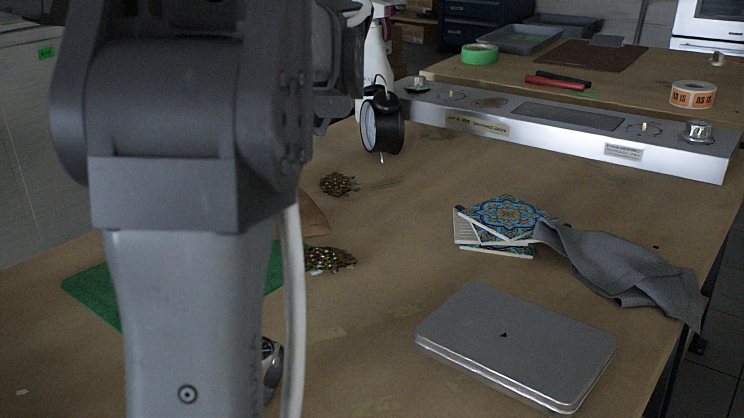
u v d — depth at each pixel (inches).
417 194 42.93
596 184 43.94
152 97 9.17
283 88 9.53
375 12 50.79
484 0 202.29
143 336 10.09
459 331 28.17
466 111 52.64
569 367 26.02
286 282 12.38
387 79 52.64
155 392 10.25
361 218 39.97
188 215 9.41
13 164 84.98
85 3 9.80
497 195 42.63
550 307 31.39
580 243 35.60
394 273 34.28
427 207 41.20
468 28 209.21
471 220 37.04
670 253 35.76
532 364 26.20
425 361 27.97
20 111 83.83
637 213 40.06
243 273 9.89
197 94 9.11
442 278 33.79
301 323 12.31
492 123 51.66
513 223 36.35
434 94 56.50
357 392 26.33
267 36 9.33
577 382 25.25
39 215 89.64
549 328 28.28
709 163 43.41
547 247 36.50
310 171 46.62
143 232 9.58
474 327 28.40
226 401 10.23
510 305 29.84
